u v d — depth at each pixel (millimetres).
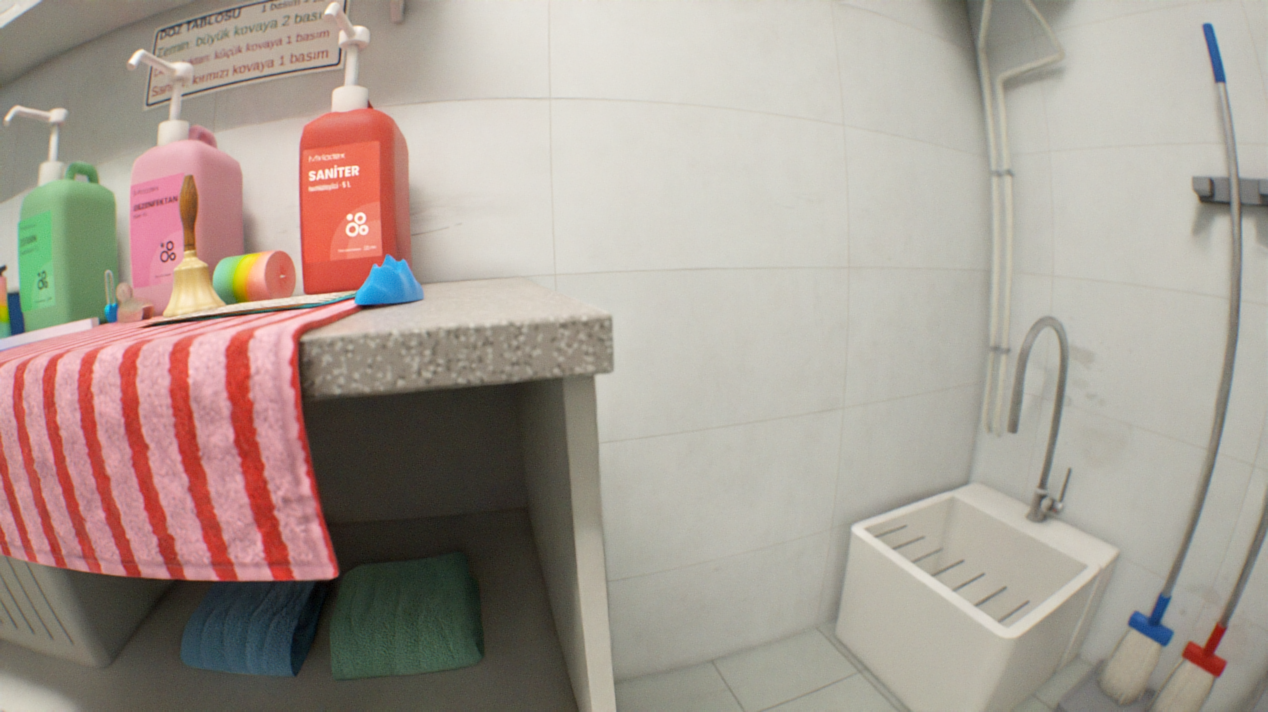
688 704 959
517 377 238
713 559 1040
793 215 952
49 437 154
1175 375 649
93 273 504
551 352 240
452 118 756
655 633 1037
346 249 555
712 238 914
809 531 1102
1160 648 549
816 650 1087
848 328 1032
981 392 1206
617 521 960
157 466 180
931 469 1193
